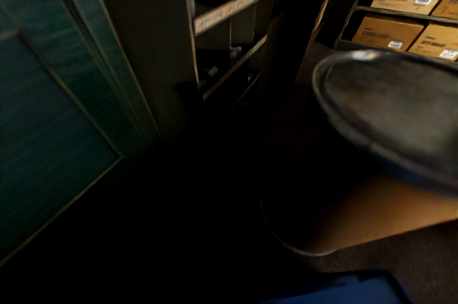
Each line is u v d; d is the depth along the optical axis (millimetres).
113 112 644
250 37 767
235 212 841
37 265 619
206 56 695
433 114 313
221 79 651
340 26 2059
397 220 340
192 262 713
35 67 430
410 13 1553
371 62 431
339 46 1966
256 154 1057
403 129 288
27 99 439
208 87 595
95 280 672
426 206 283
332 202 400
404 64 428
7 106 414
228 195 893
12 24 366
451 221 833
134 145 799
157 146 914
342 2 1913
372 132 288
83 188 672
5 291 559
